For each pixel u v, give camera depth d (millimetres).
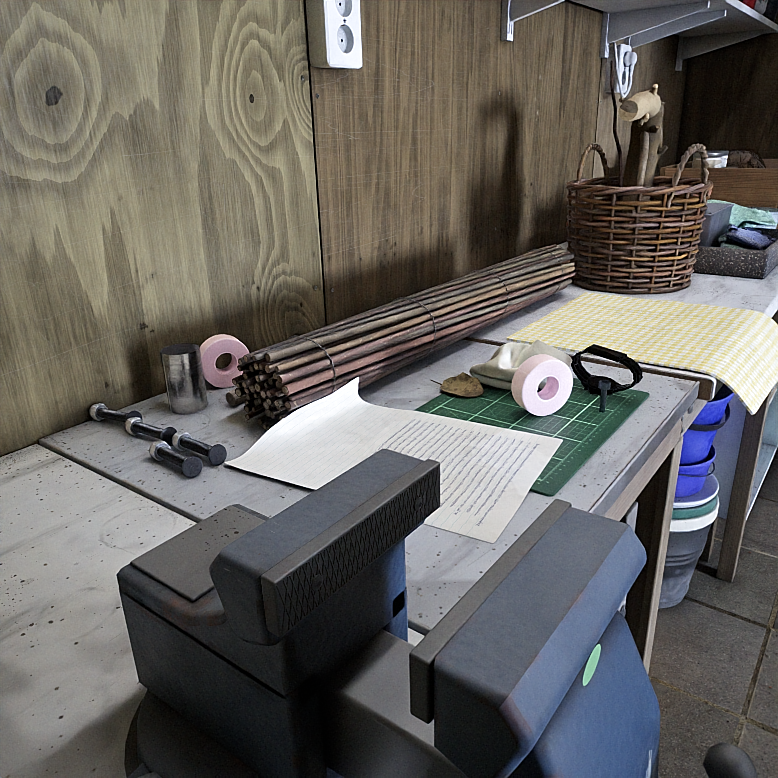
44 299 738
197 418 803
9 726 393
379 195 1175
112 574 527
